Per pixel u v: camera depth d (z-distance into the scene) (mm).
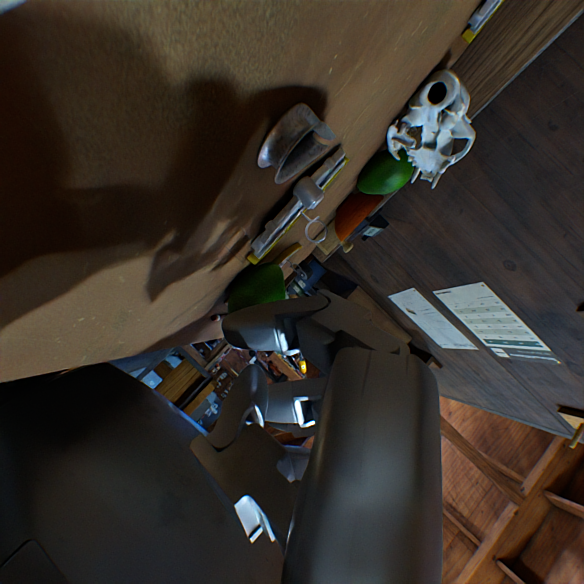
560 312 653
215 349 3704
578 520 2251
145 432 264
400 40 157
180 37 58
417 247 849
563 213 495
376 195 590
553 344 743
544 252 573
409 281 1023
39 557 174
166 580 192
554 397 913
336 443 89
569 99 385
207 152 95
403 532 73
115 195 77
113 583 180
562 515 2375
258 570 237
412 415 89
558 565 2142
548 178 472
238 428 131
